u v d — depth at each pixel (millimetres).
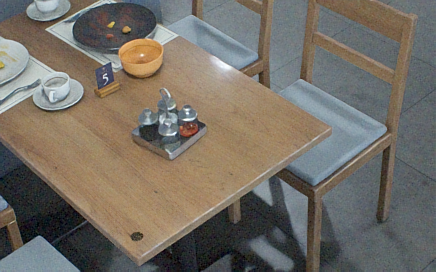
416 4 4255
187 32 3328
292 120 2451
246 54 3194
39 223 3233
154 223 2171
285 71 3881
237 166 2316
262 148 2366
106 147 2405
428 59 3895
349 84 3783
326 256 3032
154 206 2217
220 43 3258
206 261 3046
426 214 3158
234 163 2326
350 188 3286
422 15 4176
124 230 2158
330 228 3134
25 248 2507
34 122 2509
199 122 2431
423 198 3222
